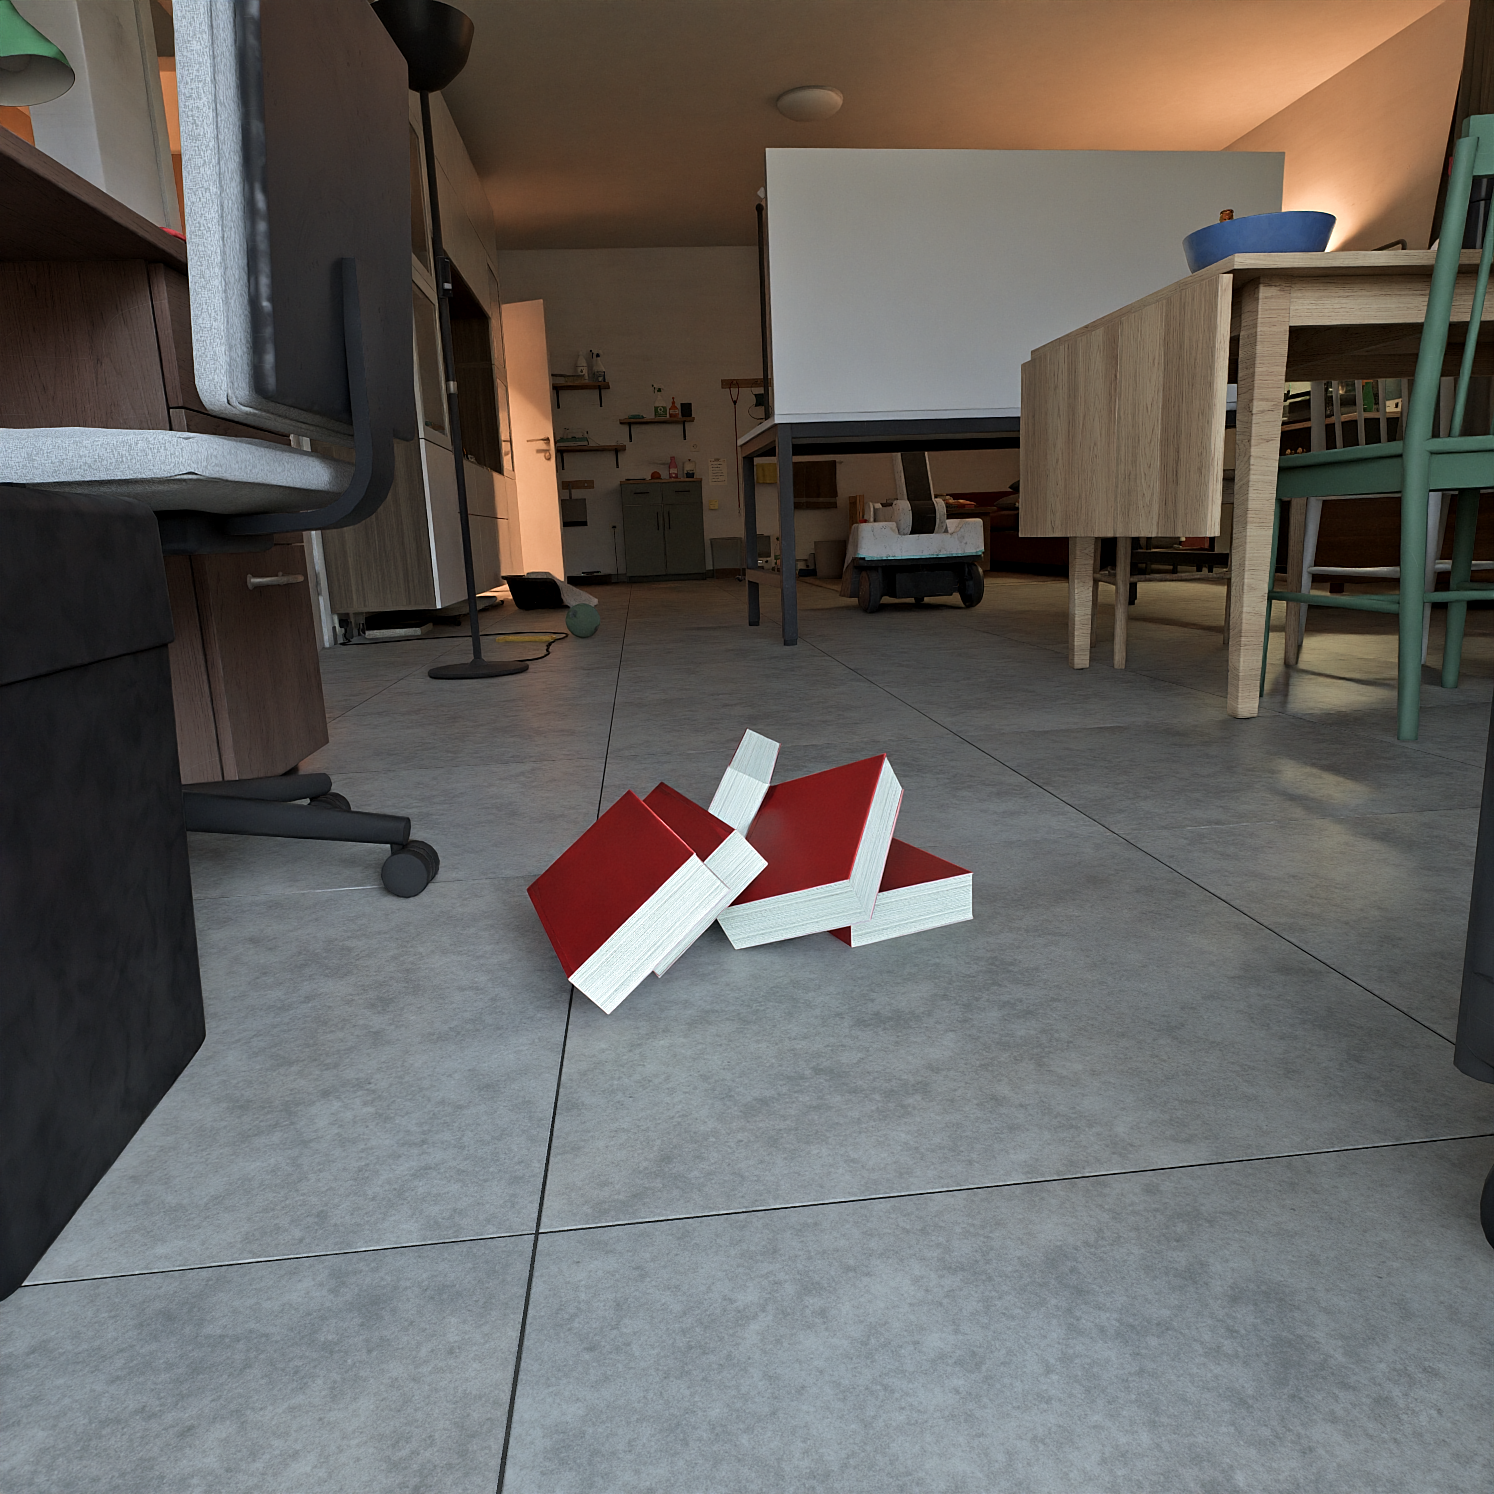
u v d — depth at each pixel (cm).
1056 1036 72.9
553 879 91.4
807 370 310.9
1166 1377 43.7
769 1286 50.0
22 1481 41.1
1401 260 161.6
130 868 65.4
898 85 531.4
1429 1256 50.1
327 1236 55.0
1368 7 469.8
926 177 305.1
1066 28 477.5
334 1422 43.2
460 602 529.7
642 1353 46.2
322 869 118.4
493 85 511.3
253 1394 44.8
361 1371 45.9
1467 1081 65.1
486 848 123.8
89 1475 41.2
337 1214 56.8
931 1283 49.7
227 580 139.0
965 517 629.4
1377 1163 57.3
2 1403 44.9
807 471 848.8
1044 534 234.2
